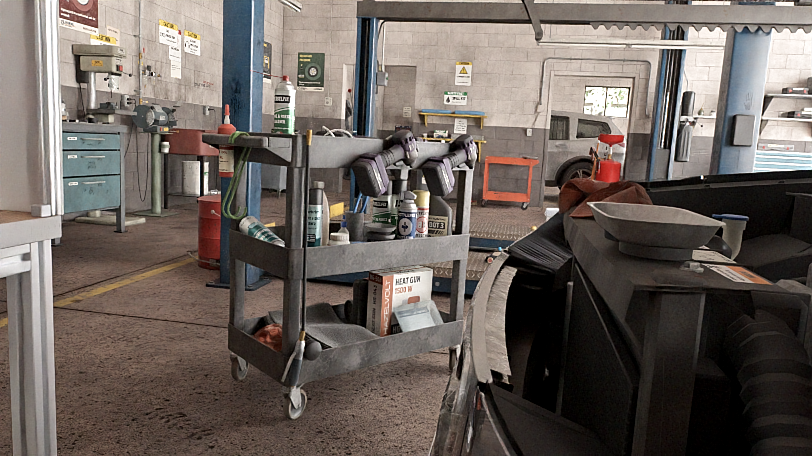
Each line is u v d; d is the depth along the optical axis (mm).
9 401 1918
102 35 5728
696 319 449
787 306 505
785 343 459
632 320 635
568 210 998
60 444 1677
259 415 1916
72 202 4519
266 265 1880
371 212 7533
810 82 8360
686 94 8379
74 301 3039
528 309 1490
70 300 3052
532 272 1144
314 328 2180
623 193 865
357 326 2191
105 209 4913
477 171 9546
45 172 905
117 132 4982
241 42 3309
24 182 931
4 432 1725
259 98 3444
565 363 1104
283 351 1839
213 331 2699
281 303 3212
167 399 1993
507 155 9427
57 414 1849
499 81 9306
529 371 1166
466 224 2261
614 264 525
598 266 577
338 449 1733
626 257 548
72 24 5345
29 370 911
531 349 1162
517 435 397
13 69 909
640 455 471
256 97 3405
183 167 6808
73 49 5342
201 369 2260
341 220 5367
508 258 1148
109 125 4806
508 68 9256
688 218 588
